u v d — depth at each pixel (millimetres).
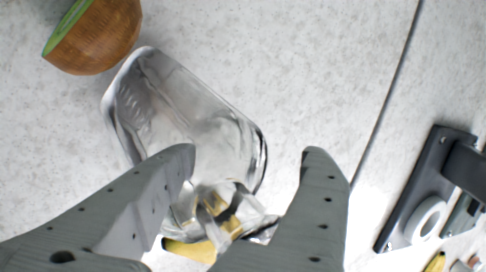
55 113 200
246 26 233
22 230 220
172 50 218
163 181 101
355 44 282
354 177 363
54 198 222
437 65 346
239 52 240
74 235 70
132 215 85
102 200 84
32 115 194
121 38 153
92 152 223
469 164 380
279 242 69
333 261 51
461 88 390
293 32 251
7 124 187
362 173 360
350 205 375
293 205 80
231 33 231
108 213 79
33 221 221
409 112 355
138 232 88
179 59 223
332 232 71
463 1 326
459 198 527
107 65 159
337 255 65
